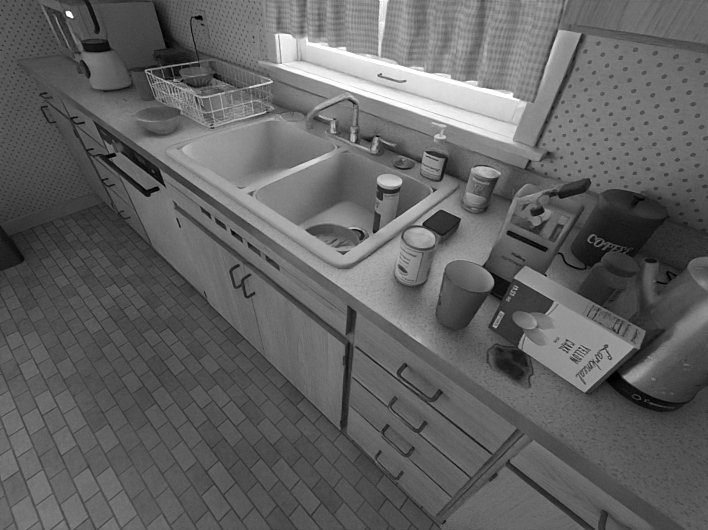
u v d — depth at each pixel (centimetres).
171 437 133.2
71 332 165.5
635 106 75.0
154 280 193.2
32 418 135.7
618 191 78.3
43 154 209.1
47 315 172.0
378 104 114.0
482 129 98.8
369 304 69.4
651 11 44.8
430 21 96.7
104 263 200.9
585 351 53.9
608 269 66.2
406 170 110.4
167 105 140.1
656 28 45.2
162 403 142.7
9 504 115.2
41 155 208.6
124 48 170.0
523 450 62.5
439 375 68.7
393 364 78.8
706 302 44.7
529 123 89.1
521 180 97.3
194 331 169.6
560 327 55.1
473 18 85.8
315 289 84.6
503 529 80.6
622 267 65.0
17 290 182.7
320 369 109.9
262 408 143.4
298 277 87.7
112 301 180.6
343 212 124.2
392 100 113.7
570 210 59.7
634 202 74.0
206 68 168.9
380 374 85.6
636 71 72.2
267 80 149.1
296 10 120.1
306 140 131.2
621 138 79.3
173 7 172.6
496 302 71.7
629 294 75.6
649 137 76.0
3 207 206.9
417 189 107.2
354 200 127.9
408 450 97.0
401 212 115.6
